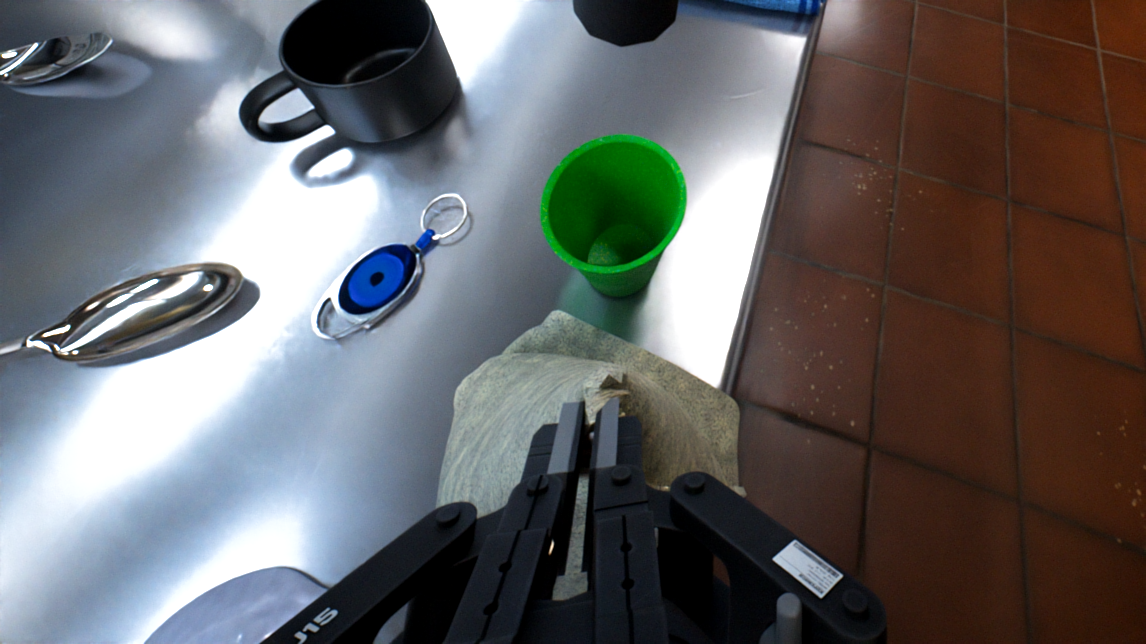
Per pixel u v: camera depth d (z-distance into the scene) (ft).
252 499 1.236
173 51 1.765
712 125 1.790
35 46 1.726
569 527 0.577
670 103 1.819
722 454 1.331
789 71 1.936
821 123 4.973
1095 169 5.005
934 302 4.231
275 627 1.117
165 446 1.274
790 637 0.441
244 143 1.626
